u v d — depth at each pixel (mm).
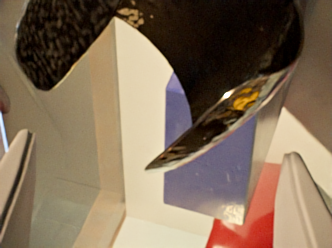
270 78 200
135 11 253
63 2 204
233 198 446
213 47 246
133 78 593
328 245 140
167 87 407
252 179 445
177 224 691
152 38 256
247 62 236
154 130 623
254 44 234
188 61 253
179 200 461
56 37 209
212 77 247
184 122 419
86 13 200
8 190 145
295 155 161
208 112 202
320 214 147
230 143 419
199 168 438
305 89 552
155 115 612
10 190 145
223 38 243
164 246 684
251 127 407
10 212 141
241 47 238
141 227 697
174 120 420
